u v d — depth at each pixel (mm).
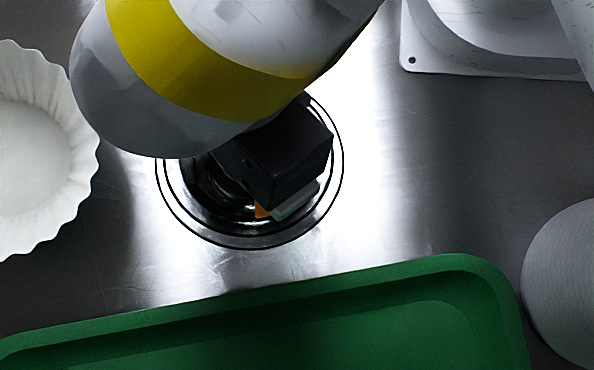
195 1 410
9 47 738
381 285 792
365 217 811
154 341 798
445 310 806
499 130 816
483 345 804
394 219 812
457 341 806
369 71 816
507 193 814
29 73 762
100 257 806
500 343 795
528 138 816
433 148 815
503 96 817
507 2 701
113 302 805
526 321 810
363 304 803
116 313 804
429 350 805
